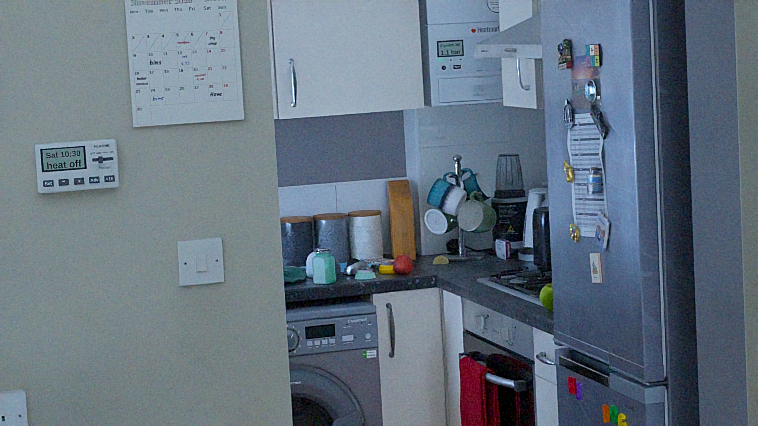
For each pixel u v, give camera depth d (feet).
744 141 12.109
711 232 12.612
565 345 14.852
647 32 13.161
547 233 18.539
